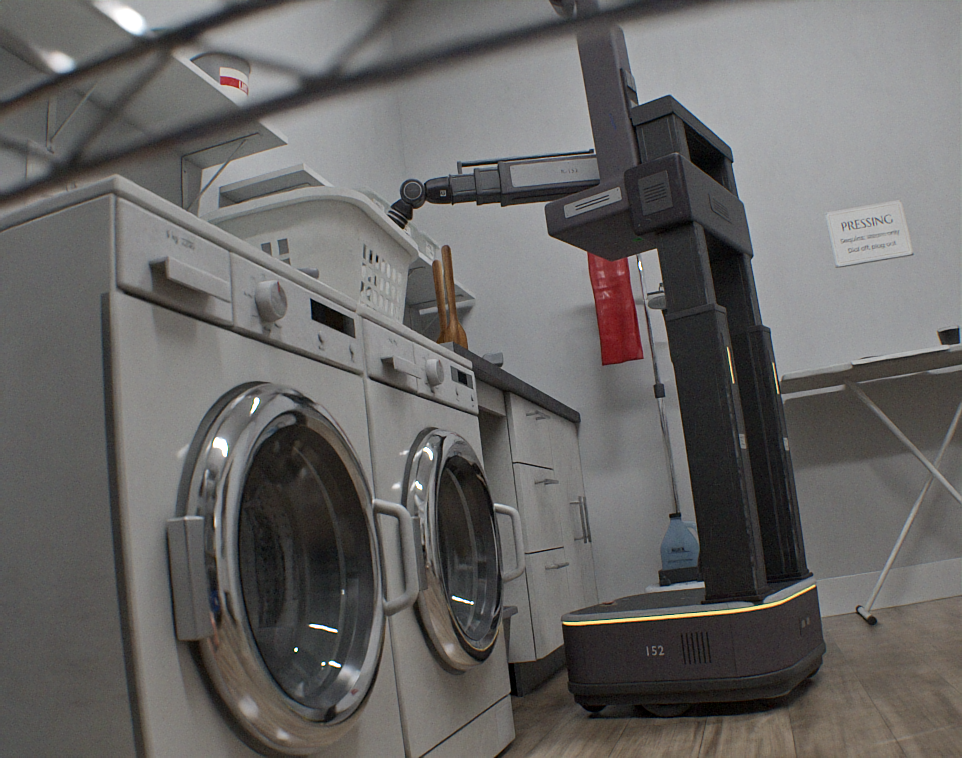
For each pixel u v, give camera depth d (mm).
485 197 2345
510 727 1861
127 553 801
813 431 3324
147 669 790
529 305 3697
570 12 166
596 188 2151
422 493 1493
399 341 1586
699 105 3604
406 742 1340
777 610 1875
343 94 179
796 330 3388
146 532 830
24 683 820
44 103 1683
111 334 836
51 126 1695
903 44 3396
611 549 3480
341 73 178
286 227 1602
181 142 188
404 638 1397
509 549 2550
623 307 3341
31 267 879
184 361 941
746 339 2277
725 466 1927
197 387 958
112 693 788
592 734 1896
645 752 1672
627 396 3539
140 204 900
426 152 3917
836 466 3284
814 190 3433
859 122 3413
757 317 2295
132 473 825
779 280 3430
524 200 2370
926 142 3328
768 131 3512
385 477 1435
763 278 3448
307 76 182
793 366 3375
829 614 3208
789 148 3480
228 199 2392
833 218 3395
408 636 1414
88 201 868
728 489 1920
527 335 3683
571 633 2091
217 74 2058
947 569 3106
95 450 825
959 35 3332
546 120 3781
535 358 3661
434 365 1697
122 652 790
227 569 877
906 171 3338
